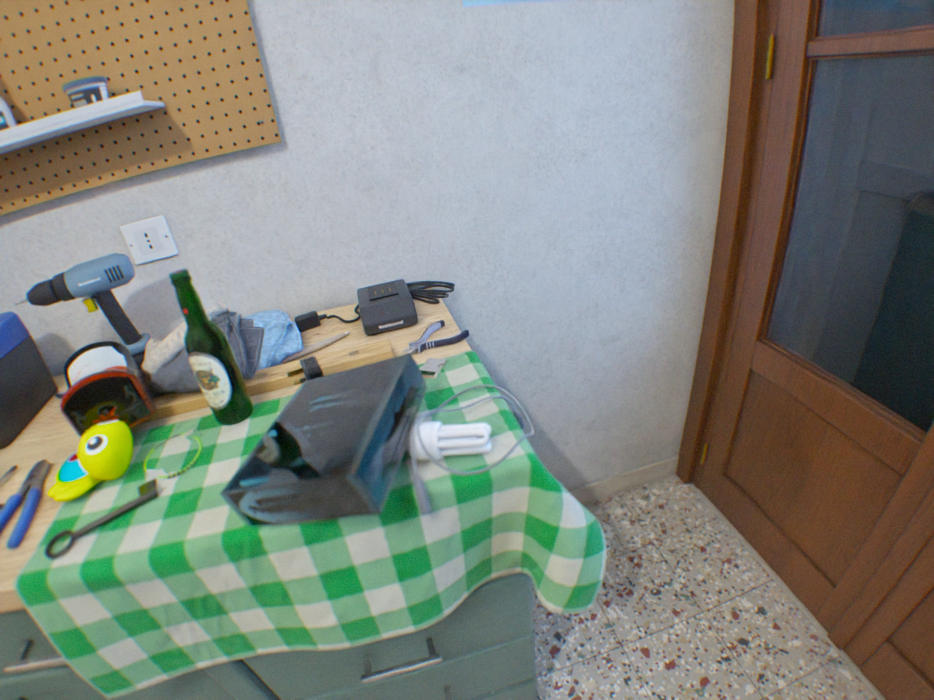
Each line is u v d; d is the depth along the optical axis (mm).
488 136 864
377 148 827
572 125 890
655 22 820
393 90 784
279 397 665
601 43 821
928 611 724
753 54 826
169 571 434
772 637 1013
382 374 519
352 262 923
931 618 719
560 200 965
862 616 859
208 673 583
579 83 851
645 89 885
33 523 484
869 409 801
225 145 741
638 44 836
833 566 954
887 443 768
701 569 1217
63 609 421
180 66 662
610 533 1375
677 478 1522
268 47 700
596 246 1041
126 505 483
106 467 510
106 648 451
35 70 601
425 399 612
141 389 592
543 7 767
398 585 499
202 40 653
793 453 1034
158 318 875
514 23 771
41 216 724
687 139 961
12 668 429
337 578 480
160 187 762
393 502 464
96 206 745
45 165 672
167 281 845
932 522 685
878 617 828
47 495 528
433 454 485
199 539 440
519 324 1094
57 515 492
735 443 1244
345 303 962
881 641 824
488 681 765
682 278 1146
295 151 794
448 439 498
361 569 483
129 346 758
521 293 1054
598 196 981
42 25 575
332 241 892
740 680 945
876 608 831
